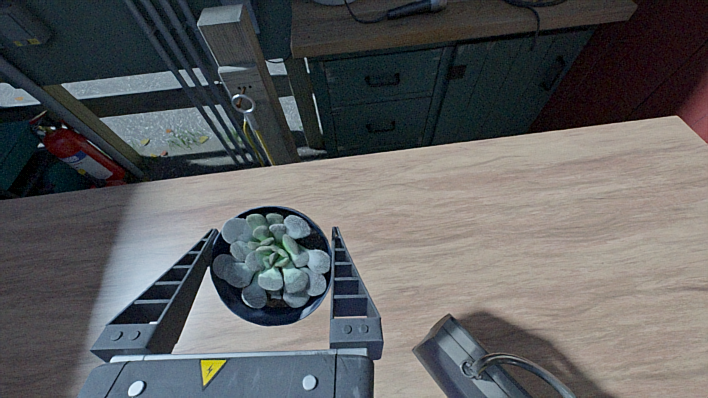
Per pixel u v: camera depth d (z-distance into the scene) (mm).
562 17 742
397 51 833
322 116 1022
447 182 518
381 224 481
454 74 896
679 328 371
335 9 831
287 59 1229
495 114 1068
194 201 532
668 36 791
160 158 1790
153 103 1536
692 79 748
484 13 764
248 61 581
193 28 1020
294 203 515
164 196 543
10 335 423
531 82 953
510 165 529
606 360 358
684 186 481
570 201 480
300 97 1408
